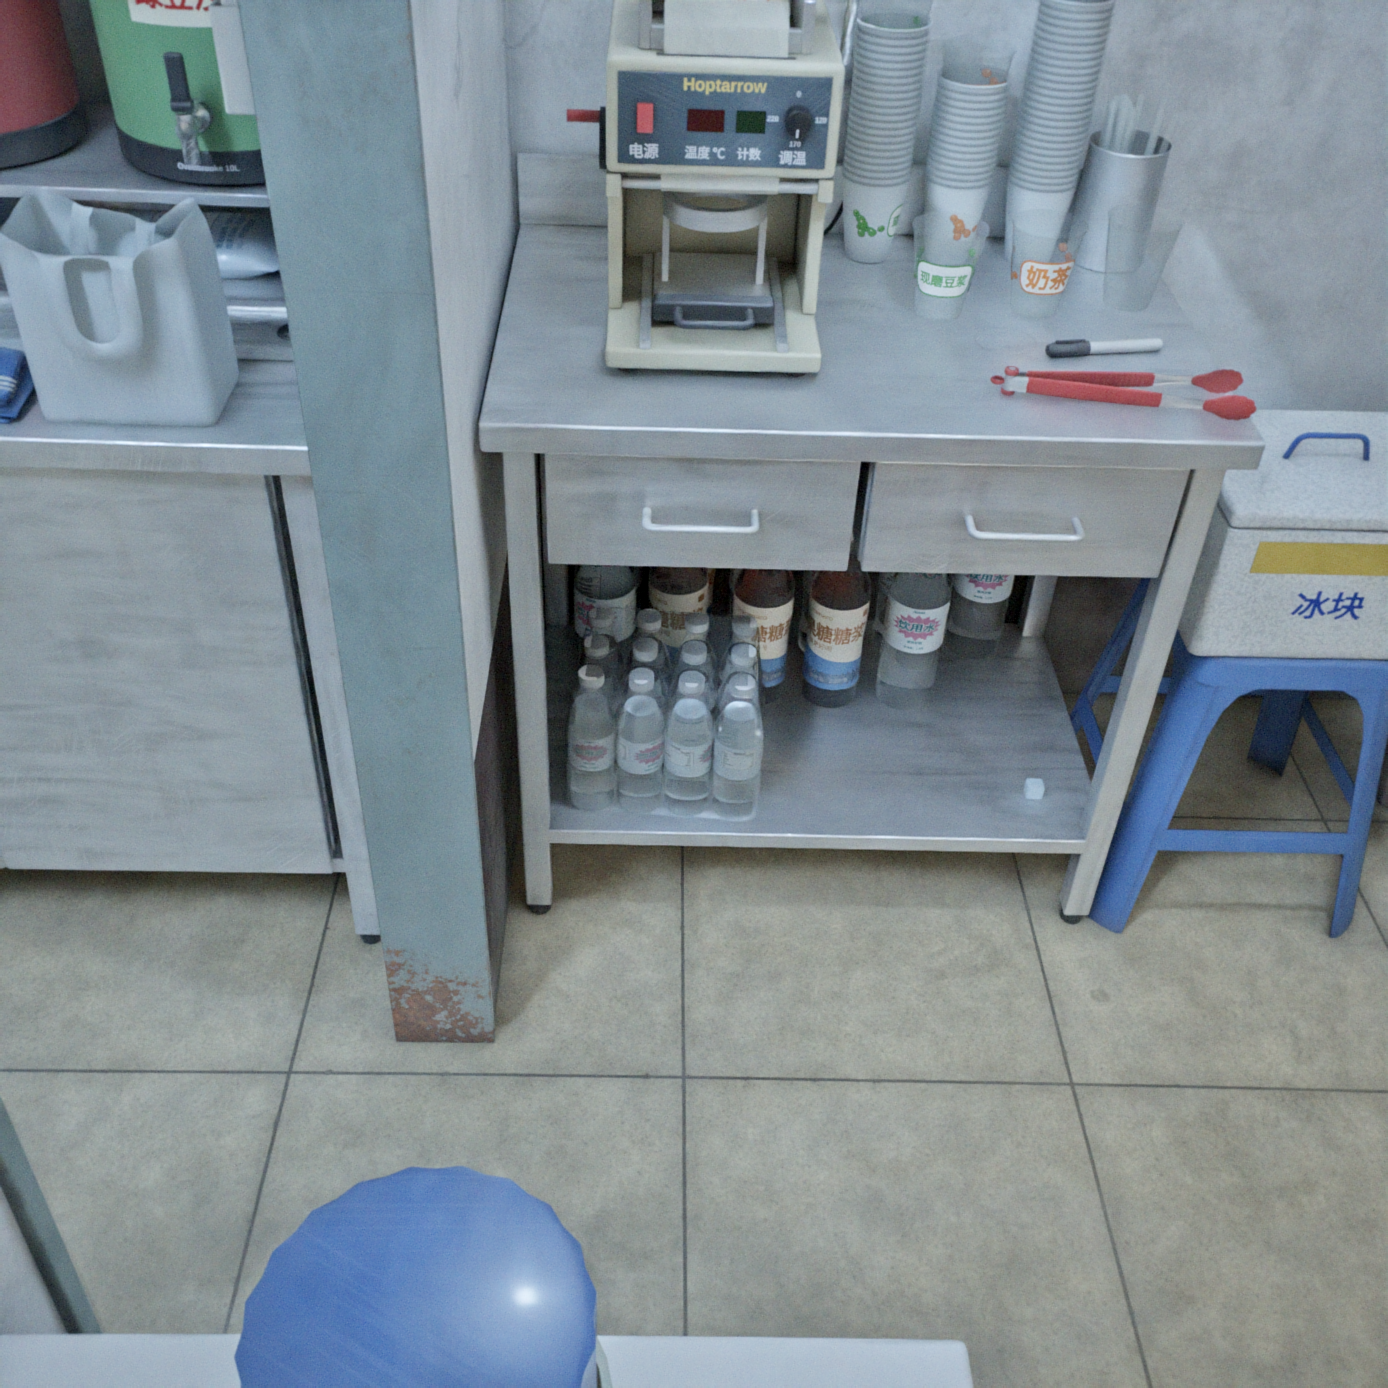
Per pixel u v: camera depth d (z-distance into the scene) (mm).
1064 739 2143
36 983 1949
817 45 1506
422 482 1359
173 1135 1777
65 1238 1671
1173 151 1917
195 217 1443
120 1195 1714
